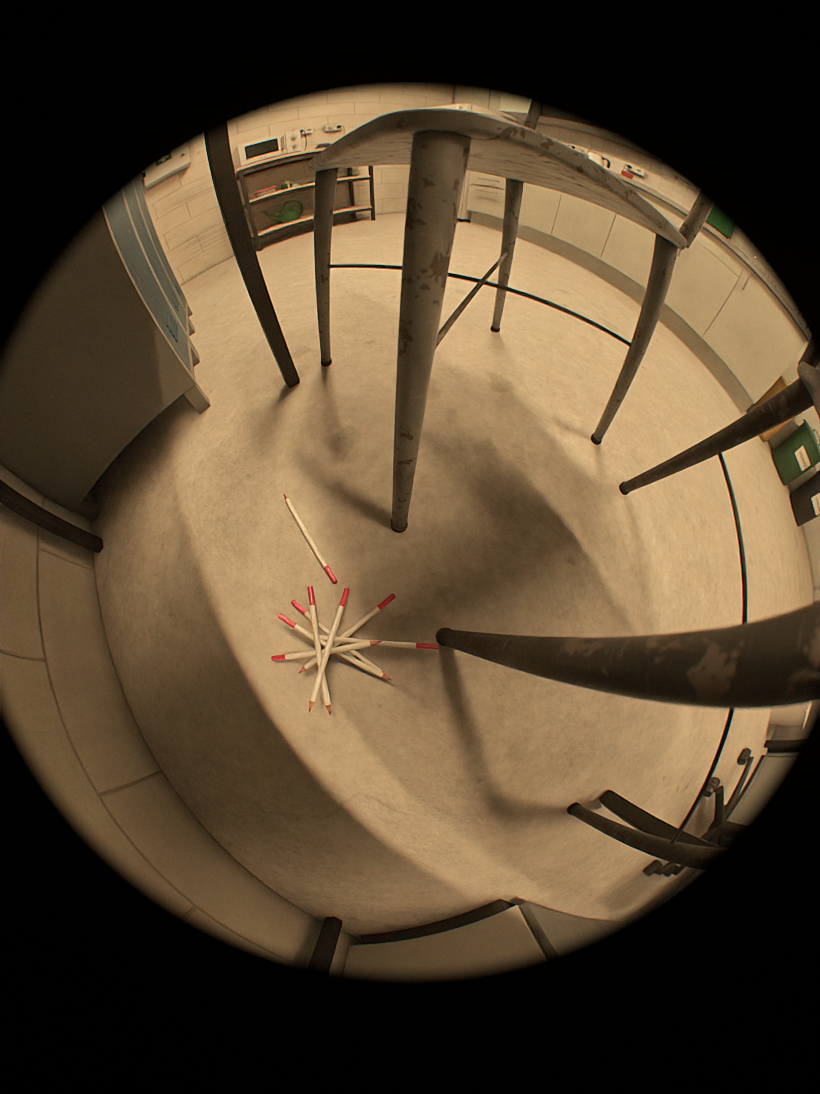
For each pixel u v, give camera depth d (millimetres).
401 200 1348
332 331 578
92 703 186
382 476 436
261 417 482
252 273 247
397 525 389
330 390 501
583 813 215
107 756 140
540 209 782
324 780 285
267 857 203
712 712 269
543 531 410
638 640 83
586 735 302
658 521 420
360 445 455
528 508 422
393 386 503
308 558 393
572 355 574
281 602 371
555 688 332
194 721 297
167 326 311
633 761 270
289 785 276
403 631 363
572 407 502
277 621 362
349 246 915
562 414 493
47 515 202
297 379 497
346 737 311
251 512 416
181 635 344
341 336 568
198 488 431
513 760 297
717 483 467
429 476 437
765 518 442
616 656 87
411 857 230
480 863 219
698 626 346
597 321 685
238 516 413
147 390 340
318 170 109
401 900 175
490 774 291
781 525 439
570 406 503
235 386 520
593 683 96
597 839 206
